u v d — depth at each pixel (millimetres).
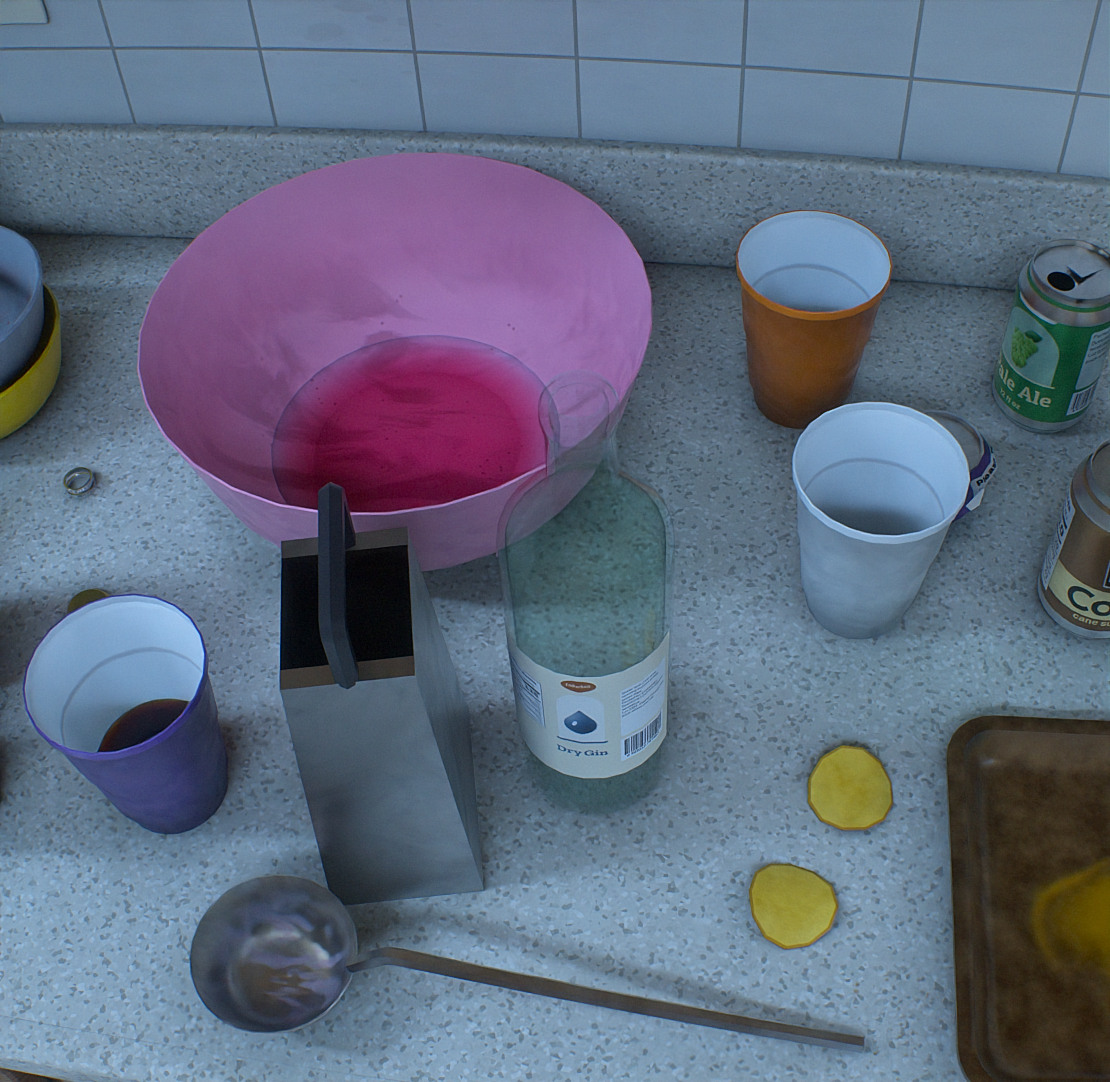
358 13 914
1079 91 887
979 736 775
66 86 986
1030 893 735
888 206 968
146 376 816
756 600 859
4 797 791
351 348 966
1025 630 839
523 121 968
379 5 907
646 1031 702
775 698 817
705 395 960
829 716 809
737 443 934
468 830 722
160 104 991
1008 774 778
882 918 734
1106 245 966
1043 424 914
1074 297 834
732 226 1001
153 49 953
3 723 821
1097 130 908
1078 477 767
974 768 775
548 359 946
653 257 1034
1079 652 828
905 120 926
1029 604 850
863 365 973
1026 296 857
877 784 777
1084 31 852
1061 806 765
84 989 721
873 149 948
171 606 723
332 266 955
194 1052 701
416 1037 704
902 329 993
